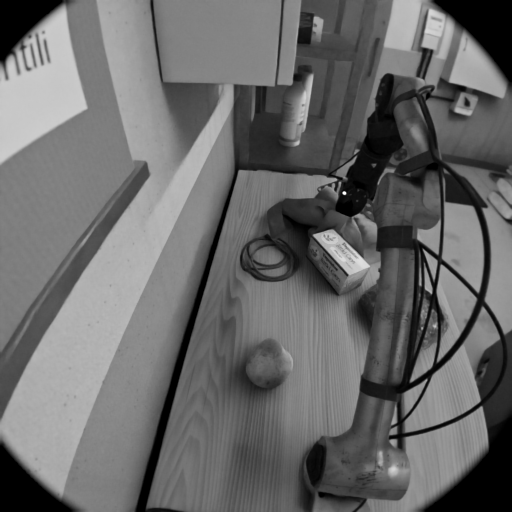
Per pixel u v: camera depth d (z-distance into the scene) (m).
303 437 0.417
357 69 0.727
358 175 0.572
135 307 0.329
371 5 0.603
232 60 0.295
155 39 0.287
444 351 0.519
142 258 0.335
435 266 1.866
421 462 0.382
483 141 2.778
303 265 0.675
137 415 0.356
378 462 0.279
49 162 0.155
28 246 0.147
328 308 0.590
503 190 2.310
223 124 0.730
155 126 0.326
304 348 0.525
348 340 0.538
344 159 2.932
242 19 0.263
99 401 0.259
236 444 0.409
